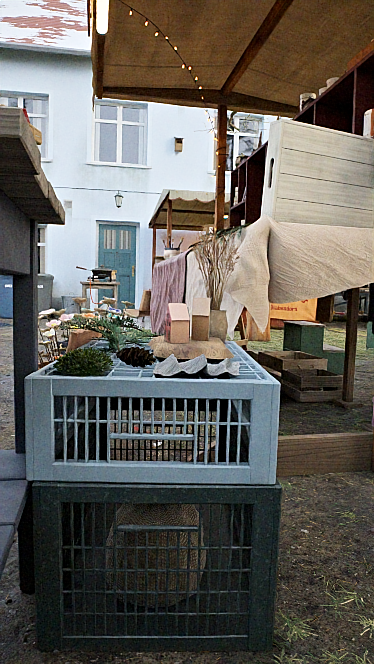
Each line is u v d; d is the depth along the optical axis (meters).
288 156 1.410
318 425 2.133
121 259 9.760
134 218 9.571
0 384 2.844
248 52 2.938
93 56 2.757
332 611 0.863
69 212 9.303
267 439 0.724
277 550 0.742
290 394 2.691
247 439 0.896
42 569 0.727
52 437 0.716
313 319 7.828
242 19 2.607
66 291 9.449
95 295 9.715
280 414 2.315
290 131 1.394
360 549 1.084
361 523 1.211
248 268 1.311
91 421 0.718
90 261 9.486
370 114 1.794
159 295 3.210
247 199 3.304
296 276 1.363
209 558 0.742
